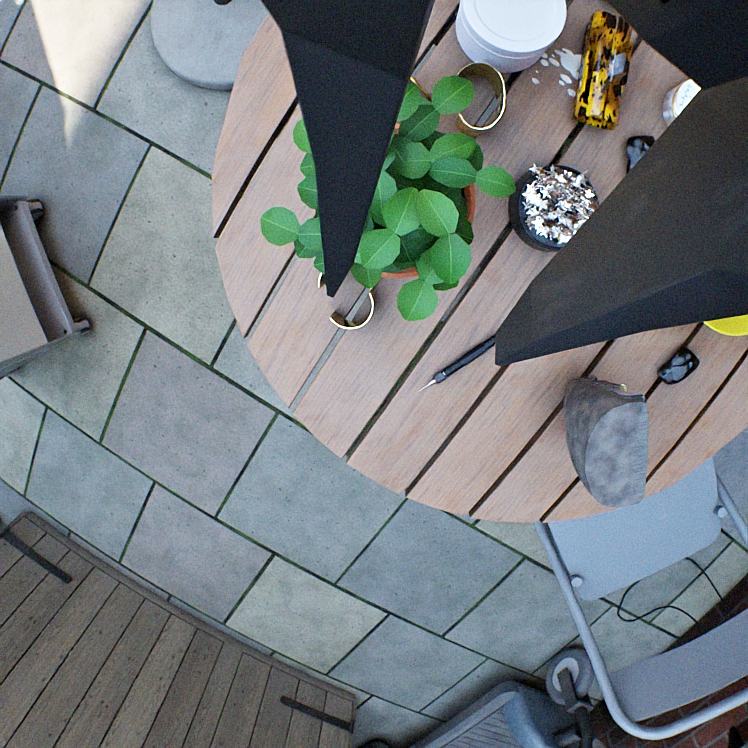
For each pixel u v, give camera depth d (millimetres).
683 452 495
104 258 1176
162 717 1183
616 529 838
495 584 1452
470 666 1593
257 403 1288
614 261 83
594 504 523
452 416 497
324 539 1425
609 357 465
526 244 435
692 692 638
